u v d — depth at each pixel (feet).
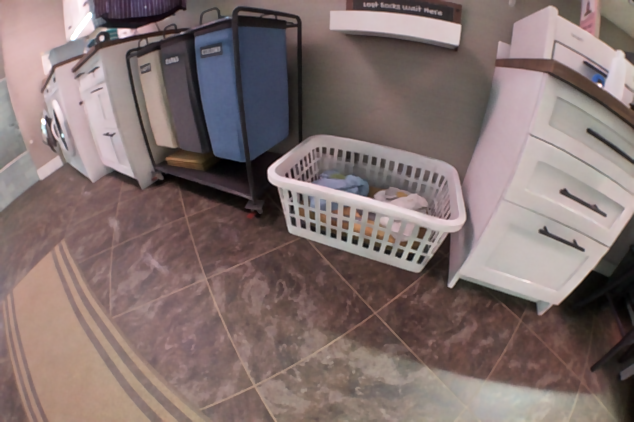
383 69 2.728
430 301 2.314
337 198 2.232
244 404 1.536
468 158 2.887
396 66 2.624
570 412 0.913
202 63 2.264
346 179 3.020
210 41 2.029
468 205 2.557
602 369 1.052
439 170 2.945
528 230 1.566
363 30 1.968
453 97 2.514
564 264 1.475
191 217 3.370
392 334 2.055
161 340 1.890
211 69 2.270
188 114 2.846
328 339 2.040
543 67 0.871
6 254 2.300
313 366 1.836
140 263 2.627
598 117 0.736
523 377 1.451
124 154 3.462
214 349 1.902
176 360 1.760
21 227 3.024
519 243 1.676
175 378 1.622
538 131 1.115
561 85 0.828
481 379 1.566
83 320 1.833
